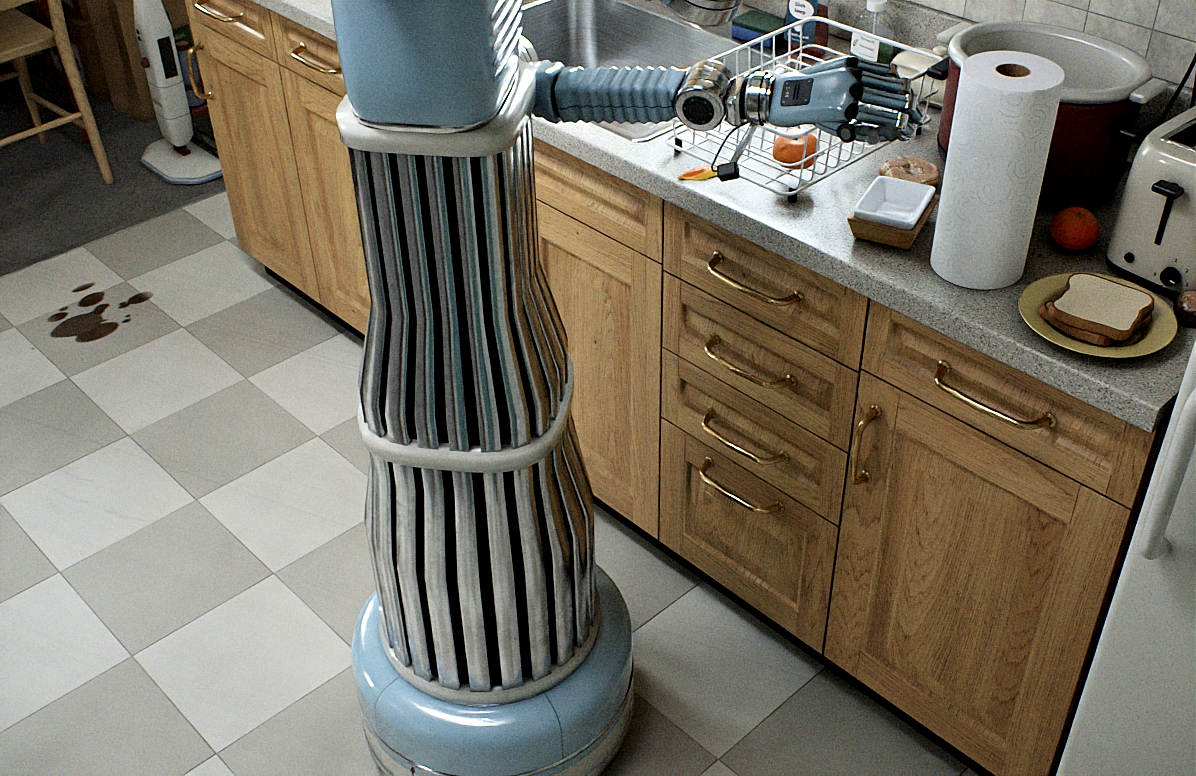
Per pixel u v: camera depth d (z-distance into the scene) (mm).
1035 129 1556
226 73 2986
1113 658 1699
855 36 2237
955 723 2055
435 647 1937
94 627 2458
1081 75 1914
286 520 2689
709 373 2135
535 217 1705
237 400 3019
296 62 2708
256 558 2600
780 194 1861
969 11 2165
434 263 1625
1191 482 1493
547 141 2126
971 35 1917
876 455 1919
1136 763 1751
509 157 1536
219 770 2194
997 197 1609
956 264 1686
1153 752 1719
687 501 2350
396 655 2033
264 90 2886
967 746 2057
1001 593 1853
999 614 1875
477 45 1417
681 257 2055
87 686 2343
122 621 2470
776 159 1908
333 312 3111
